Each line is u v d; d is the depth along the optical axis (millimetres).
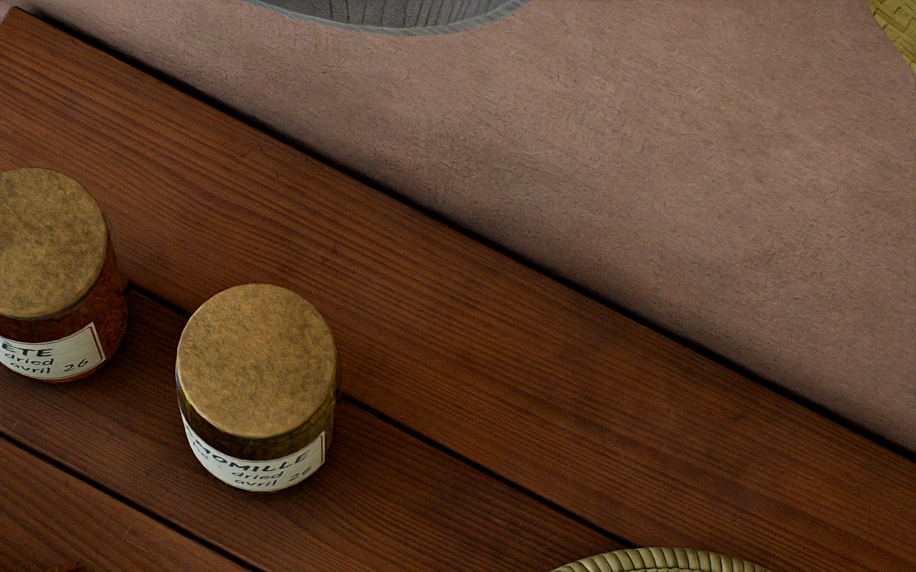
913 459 1196
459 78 1039
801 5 820
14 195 1049
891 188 917
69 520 1132
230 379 1022
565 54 958
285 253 1197
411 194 1216
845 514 1165
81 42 1236
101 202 1200
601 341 1192
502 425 1169
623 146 1015
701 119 949
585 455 1166
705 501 1162
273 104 1197
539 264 1214
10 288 1031
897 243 962
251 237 1199
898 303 1019
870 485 1172
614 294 1197
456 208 1200
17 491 1135
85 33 1245
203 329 1030
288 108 1191
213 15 1123
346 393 1171
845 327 1076
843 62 843
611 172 1049
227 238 1198
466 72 1029
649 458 1169
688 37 887
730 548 1153
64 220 1046
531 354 1186
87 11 1211
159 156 1213
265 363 1026
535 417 1172
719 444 1175
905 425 1155
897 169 899
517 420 1171
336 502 1146
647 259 1126
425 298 1193
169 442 1152
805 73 865
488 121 1068
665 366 1189
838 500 1168
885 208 937
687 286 1132
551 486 1158
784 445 1177
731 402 1184
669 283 1141
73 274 1036
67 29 1254
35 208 1047
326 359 1029
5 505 1132
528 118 1041
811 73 863
